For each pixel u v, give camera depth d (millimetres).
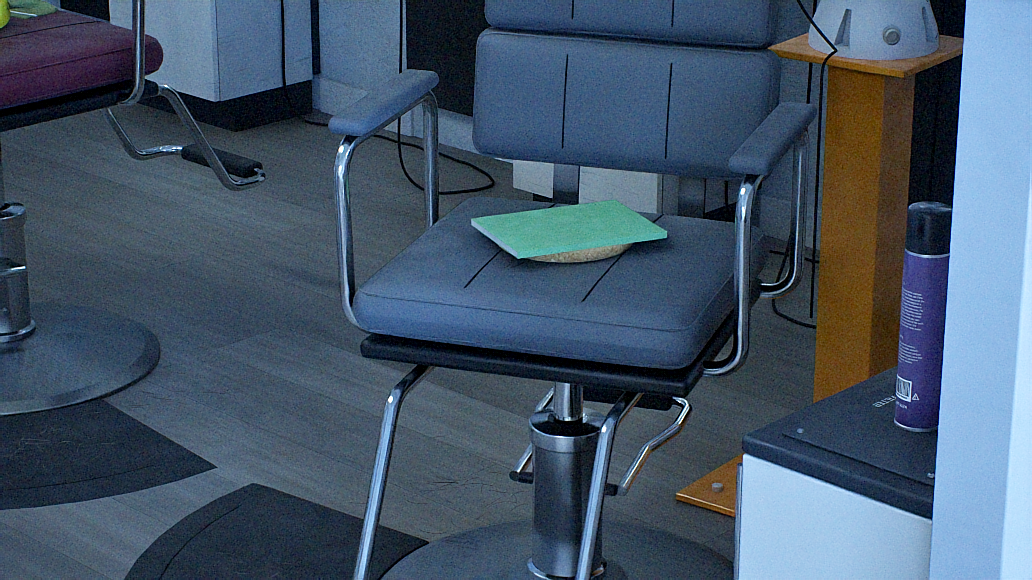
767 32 3424
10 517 3832
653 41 3490
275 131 5974
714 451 4082
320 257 5052
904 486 2449
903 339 2555
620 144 3506
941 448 2337
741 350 3158
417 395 4321
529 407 4268
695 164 3478
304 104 6112
